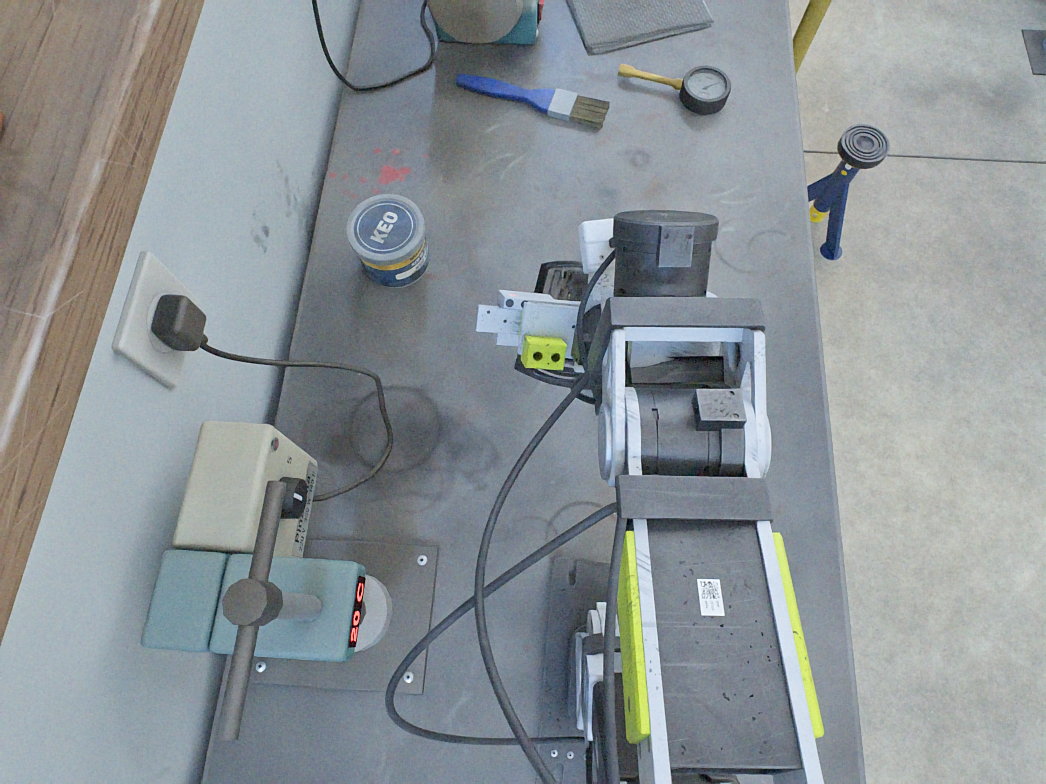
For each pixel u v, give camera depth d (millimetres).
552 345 488
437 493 704
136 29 187
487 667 294
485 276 795
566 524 692
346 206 831
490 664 295
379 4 951
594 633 486
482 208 829
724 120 874
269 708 634
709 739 256
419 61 913
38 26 188
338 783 611
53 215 166
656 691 263
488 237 814
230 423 535
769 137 864
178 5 202
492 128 872
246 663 362
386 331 771
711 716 260
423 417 734
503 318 515
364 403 740
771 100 885
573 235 814
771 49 916
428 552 675
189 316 524
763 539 299
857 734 622
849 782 609
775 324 770
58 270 160
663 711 259
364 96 893
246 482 517
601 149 859
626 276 390
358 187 841
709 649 274
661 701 261
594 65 908
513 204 831
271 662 640
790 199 830
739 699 263
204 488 516
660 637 277
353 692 638
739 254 803
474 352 761
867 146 1546
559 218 823
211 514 509
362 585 498
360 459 718
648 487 306
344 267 801
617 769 246
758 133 866
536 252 806
